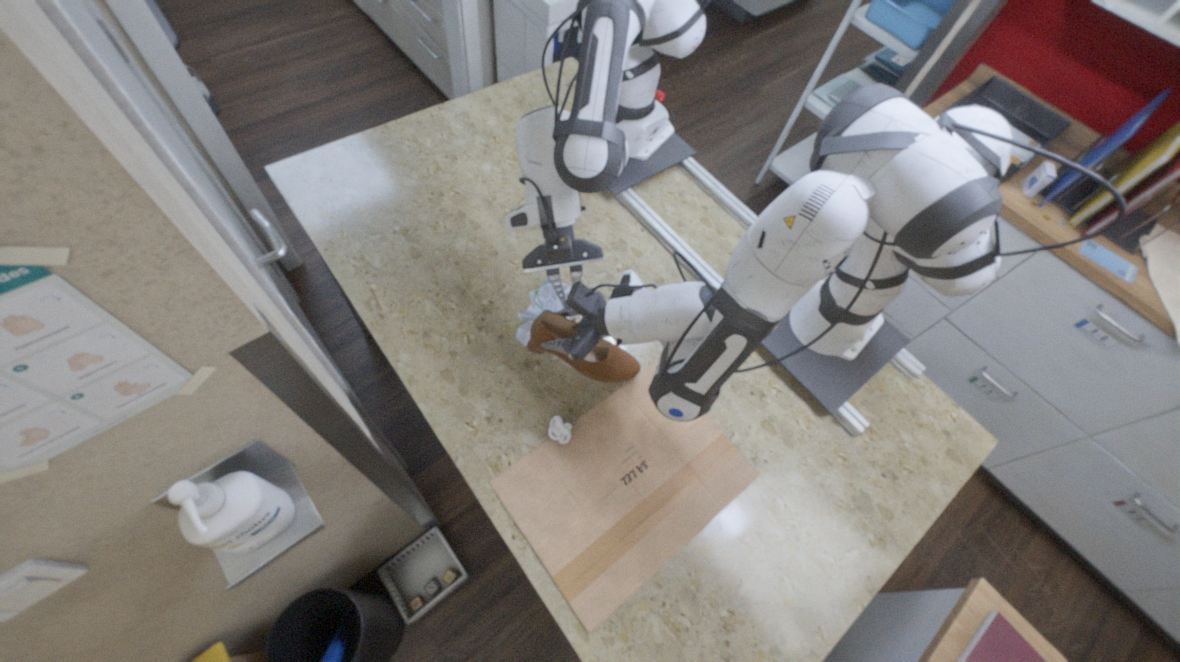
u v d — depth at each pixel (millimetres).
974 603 992
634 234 1252
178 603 824
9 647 616
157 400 484
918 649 991
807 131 2867
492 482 913
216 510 553
